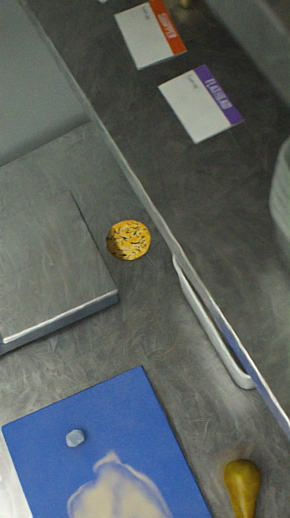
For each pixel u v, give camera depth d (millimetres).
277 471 956
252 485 901
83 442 1007
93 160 1203
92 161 1202
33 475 1003
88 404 1027
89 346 1076
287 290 523
